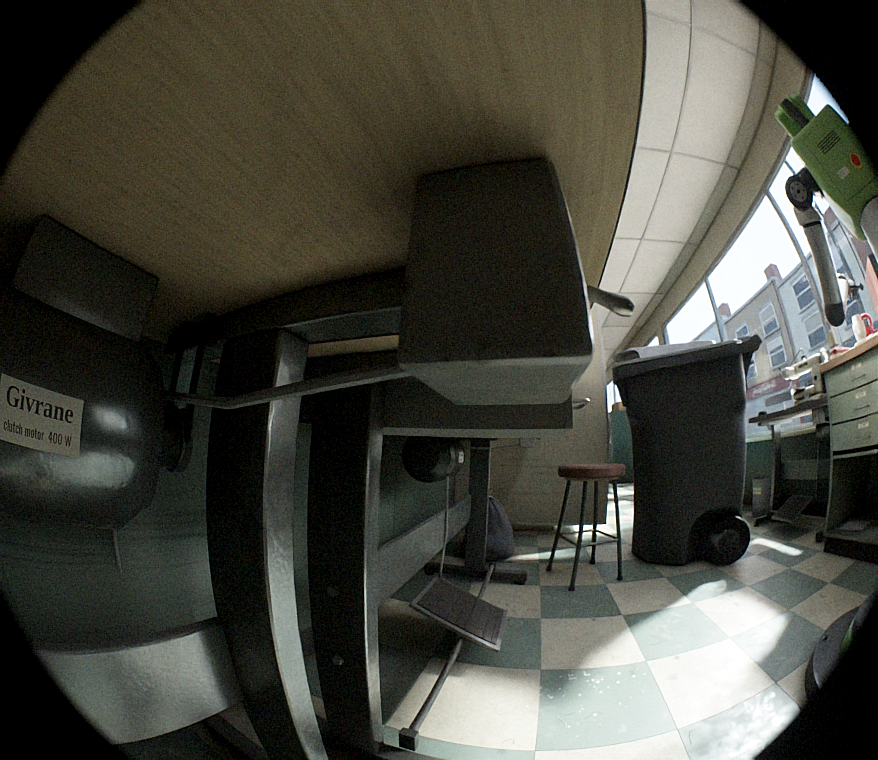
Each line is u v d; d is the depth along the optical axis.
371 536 0.319
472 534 1.231
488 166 0.098
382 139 0.090
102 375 0.107
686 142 1.213
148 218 0.101
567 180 0.104
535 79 0.060
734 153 1.033
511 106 0.073
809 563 0.351
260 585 0.165
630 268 3.045
